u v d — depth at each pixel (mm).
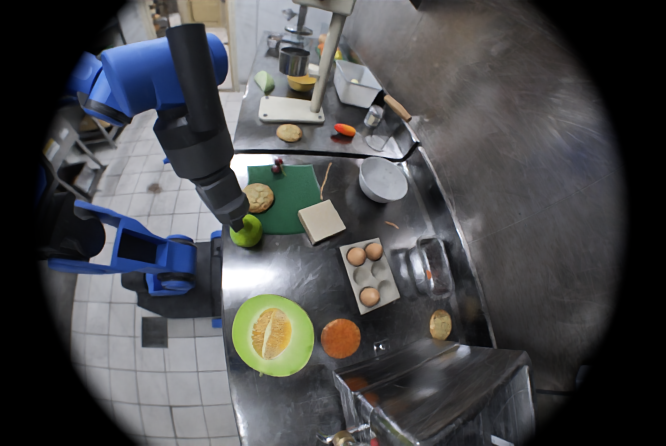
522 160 302
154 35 1045
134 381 625
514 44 246
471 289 424
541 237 274
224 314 325
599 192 165
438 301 468
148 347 751
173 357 782
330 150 604
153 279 689
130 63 83
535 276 282
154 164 1254
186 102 129
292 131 574
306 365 324
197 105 131
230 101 1824
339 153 619
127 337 722
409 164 656
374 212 539
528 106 265
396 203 581
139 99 104
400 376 247
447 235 510
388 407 173
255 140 539
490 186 387
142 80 97
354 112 759
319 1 308
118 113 198
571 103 183
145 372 677
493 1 206
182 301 821
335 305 397
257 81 681
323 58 470
